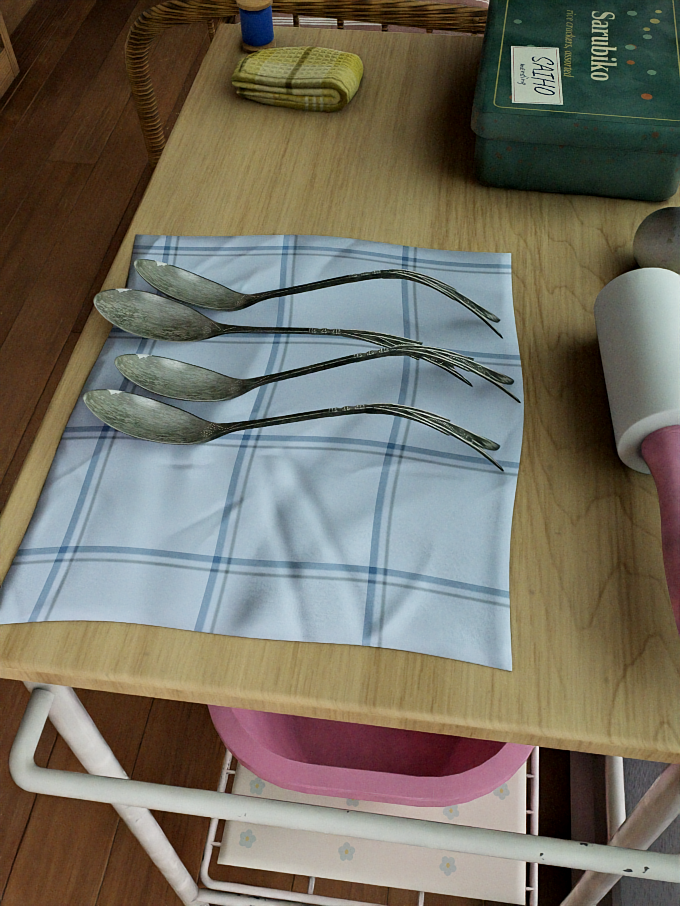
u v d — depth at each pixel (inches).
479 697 15.33
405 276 19.85
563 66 23.49
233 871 39.48
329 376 19.92
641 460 17.76
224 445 18.78
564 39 24.33
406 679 15.56
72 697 19.14
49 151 73.20
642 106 22.28
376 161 24.84
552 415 19.13
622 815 23.00
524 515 17.59
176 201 23.92
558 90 22.77
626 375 17.63
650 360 17.41
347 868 33.56
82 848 40.19
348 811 16.35
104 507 17.86
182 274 21.37
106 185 70.24
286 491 18.03
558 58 23.71
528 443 18.68
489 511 17.62
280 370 20.06
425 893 38.78
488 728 15.10
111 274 22.18
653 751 14.87
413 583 16.67
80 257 65.02
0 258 65.13
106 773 22.16
